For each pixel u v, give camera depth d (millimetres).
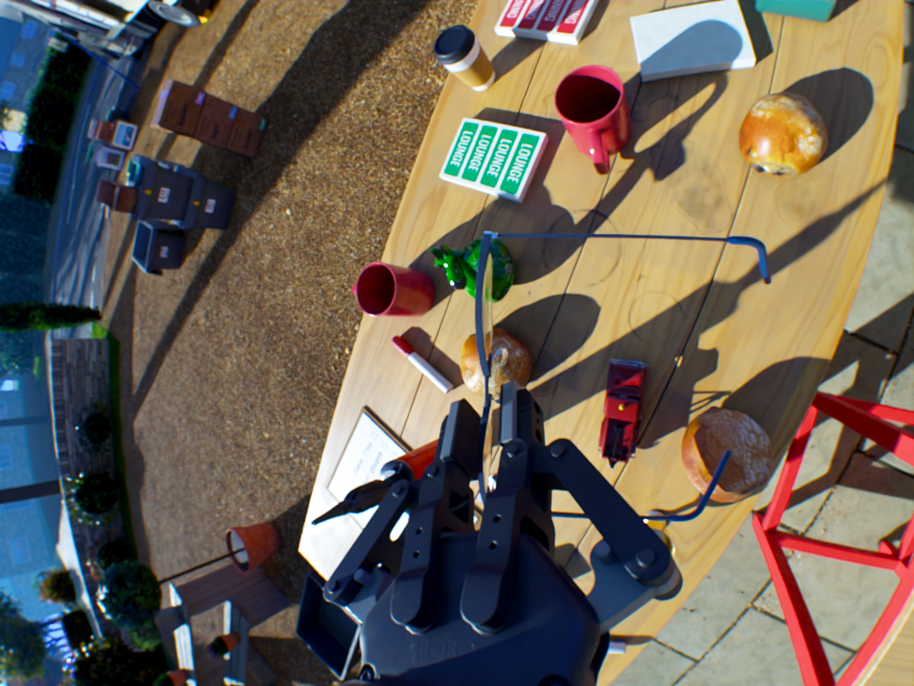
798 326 340
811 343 332
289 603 2026
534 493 137
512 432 145
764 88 352
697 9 373
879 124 281
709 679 874
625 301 442
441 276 581
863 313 771
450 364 568
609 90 408
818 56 312
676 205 412
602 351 455
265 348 2123
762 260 128
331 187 1863
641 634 398
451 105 584
